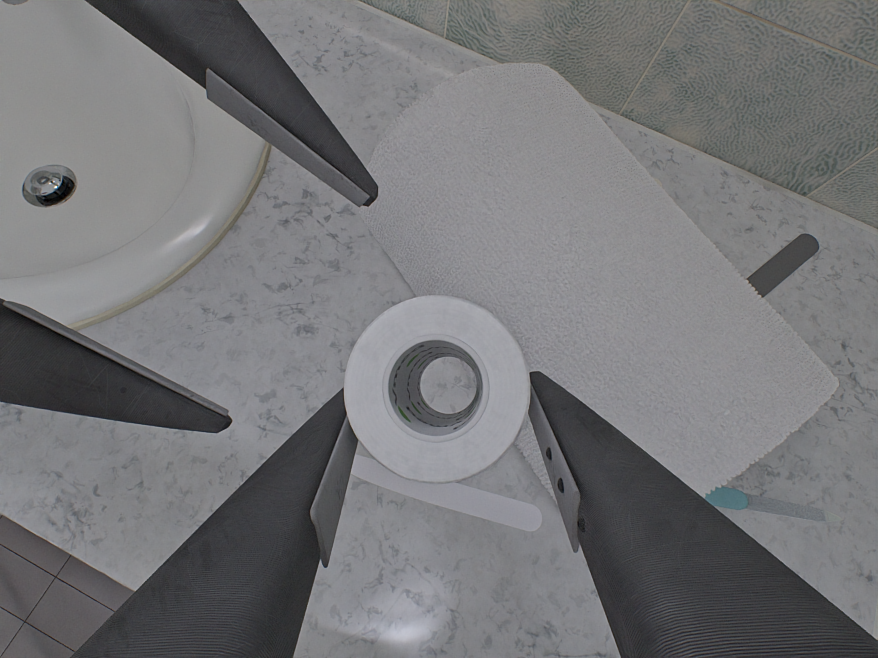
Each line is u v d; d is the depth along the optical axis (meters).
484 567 0.339
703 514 0.072
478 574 0.337
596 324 0.279
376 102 0.467
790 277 0.437
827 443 0.388
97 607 1.063
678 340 0.277
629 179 0.325
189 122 0.468
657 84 0.437
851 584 0.354
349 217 0.423
